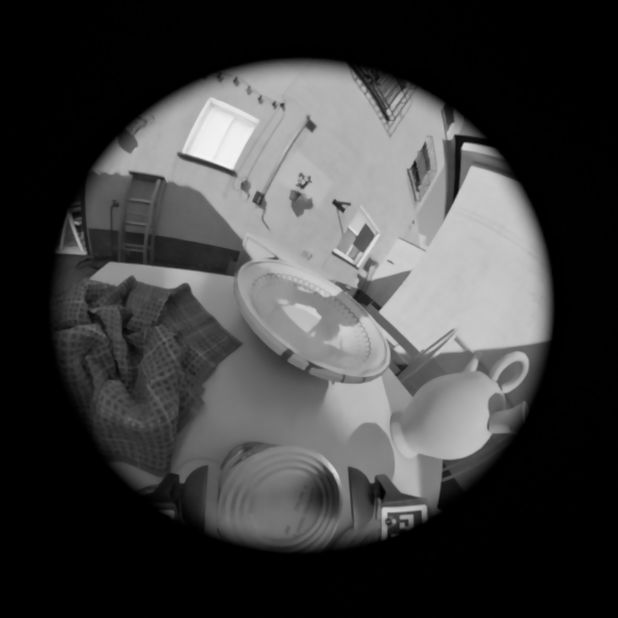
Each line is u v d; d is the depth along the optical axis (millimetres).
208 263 1523
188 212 982
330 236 2189
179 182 712
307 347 268
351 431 154
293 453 52
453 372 466
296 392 184
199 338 169
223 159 837
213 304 246
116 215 465
